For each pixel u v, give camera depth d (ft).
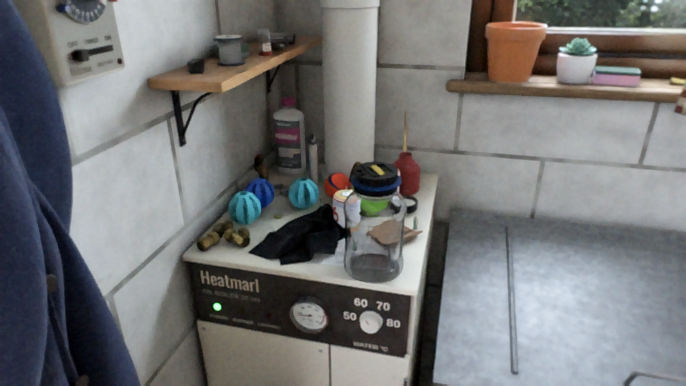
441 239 4.670
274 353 3.189
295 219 3.410
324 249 2.955
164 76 2.589
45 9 1.725
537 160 4.106
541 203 4.256
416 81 4.093
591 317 3.195
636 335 3.063
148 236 2.710
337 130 3.741
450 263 3.676
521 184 4.231
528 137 4.044
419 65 4.031
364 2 3.327
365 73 3.563
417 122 4.242
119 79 2.352
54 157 1.718
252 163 3.995
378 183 2.487
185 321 3.202
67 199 1.841
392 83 4.154
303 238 3.068
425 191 3.832
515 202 4.315
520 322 3.199
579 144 3.960
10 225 1.138
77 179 2.156
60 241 1.530
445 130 4.206
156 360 2.916
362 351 2.980
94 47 1.962
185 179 3.022
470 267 3.630
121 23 2.326
